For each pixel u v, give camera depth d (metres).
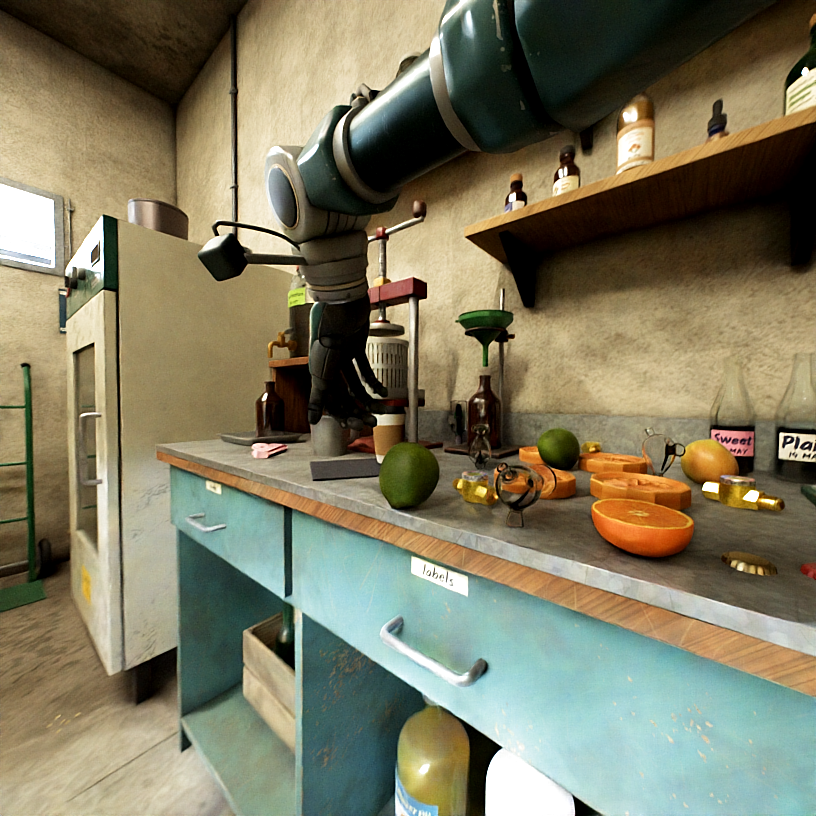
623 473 0.493
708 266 0.677
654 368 0.734
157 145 2.371
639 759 0.265
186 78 2.221
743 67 0.642
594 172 0.799
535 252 0.863
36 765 0.923
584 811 0.743
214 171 2.067
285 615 1.011
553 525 0.348
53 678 1.209
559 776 0.303
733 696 0.231
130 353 1.058
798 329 0.604
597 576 0.261
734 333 0.655
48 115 1.973
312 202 0.264
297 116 1.528
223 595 1.036
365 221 0.317
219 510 0.732
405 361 0.876
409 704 0.811
